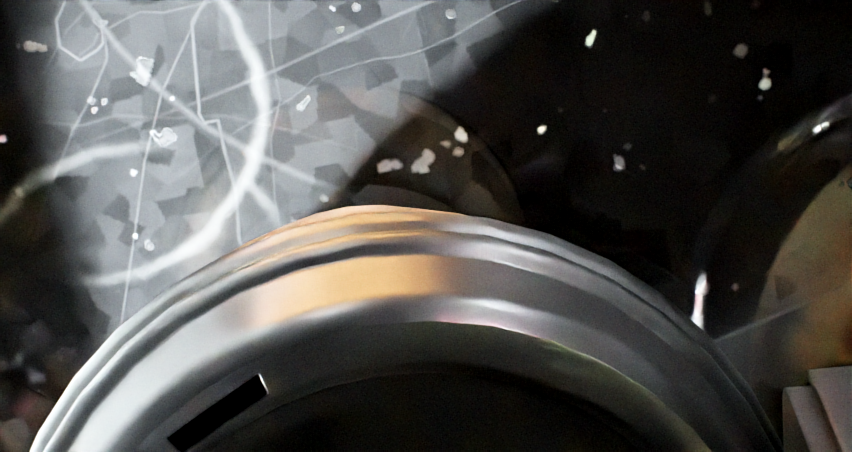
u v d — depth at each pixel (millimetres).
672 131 235
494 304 127
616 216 236
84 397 136
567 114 234
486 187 235
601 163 235
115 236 232
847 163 238
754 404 142
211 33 229
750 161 237
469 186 235
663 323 138
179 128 231
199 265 234
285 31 230
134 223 232
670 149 236
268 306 130
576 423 130
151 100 230
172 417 125
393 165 233
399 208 161
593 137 235
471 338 126
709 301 239
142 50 229
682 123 235
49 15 228
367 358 125
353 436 128
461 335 126
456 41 232
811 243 239
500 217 235
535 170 235
